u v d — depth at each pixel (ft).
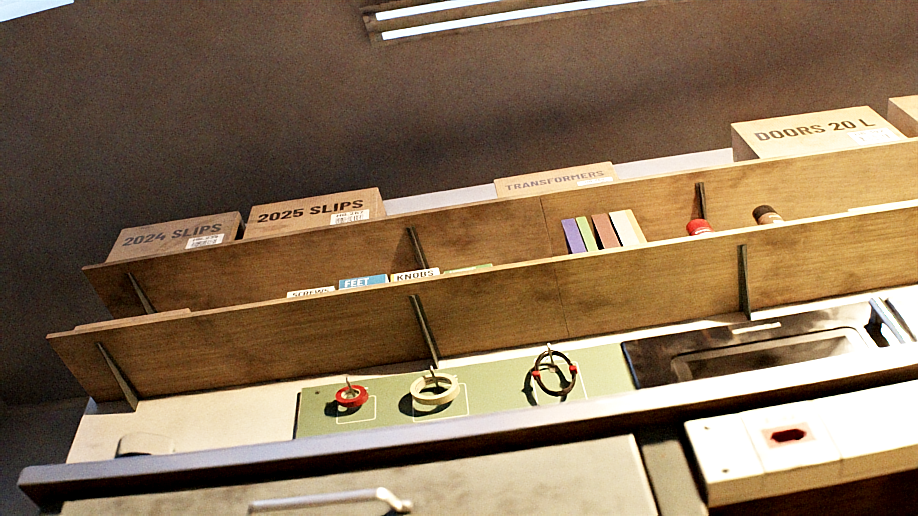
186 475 3.086
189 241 7.800
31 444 12.670
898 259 6.611
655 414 2.976
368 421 6.457
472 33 9.681
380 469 3.063
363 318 6.720
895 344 3.737
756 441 2.793
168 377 7.058
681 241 6.383
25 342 12.496
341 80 9.993
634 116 10.512
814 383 2.927
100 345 6.769
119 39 9.431
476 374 6.722
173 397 7.159
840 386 2.946
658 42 9.850
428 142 10.623
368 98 10.173
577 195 7.359
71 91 9.825
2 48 9.358
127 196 10.883
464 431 3.022
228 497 2.959
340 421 6.506
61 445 12.548
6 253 11.366
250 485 2.997
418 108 10.300
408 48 9.767
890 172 7.338
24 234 11.174
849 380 2.928
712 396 2.956
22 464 12.281
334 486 2.933
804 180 7.360
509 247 7.693
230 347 6.859
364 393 6.544
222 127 10.311
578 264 6.473
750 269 6.595
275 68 9.834
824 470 2.691
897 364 2.908
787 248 6.475
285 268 7.719
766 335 3.961
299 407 6.723
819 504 3.462
